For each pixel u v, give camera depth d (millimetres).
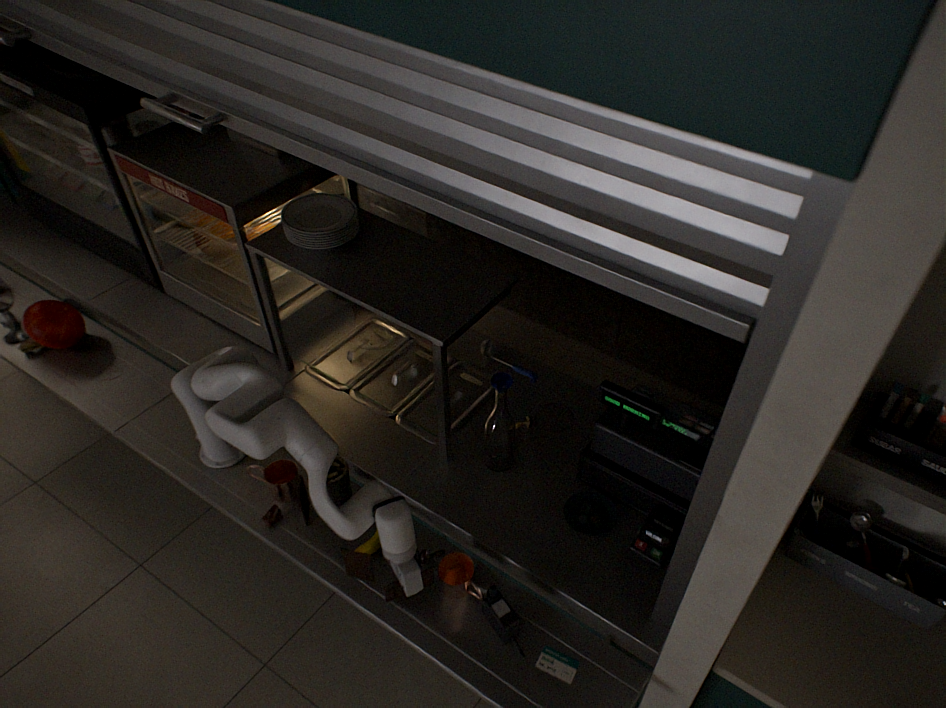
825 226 868
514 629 1614
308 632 2525
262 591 2629
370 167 1281
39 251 2536
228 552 2738
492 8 839
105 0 1456
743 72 721
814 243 888
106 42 1540
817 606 1647
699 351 3139
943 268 1305
